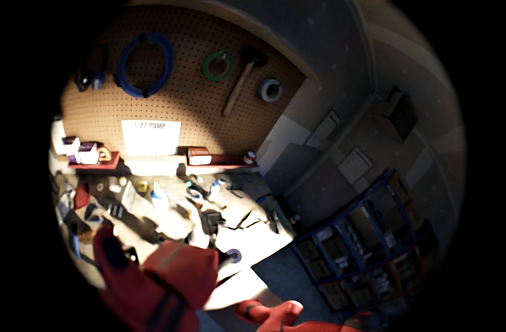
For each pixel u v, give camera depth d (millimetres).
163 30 134
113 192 272
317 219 1770
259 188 1019
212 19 188
